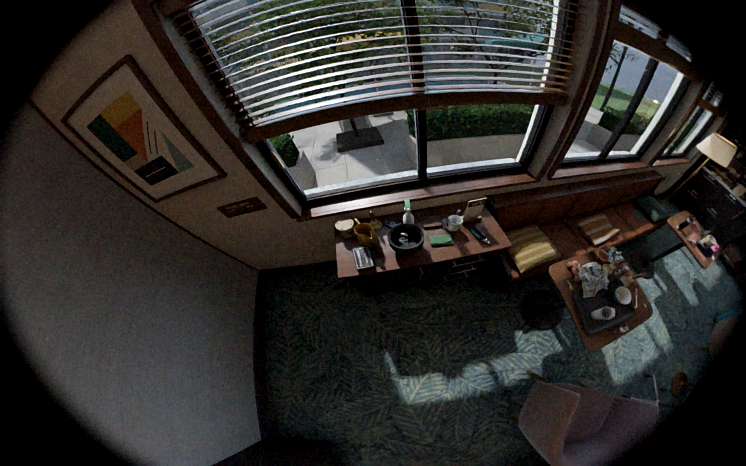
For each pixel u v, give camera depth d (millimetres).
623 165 1051
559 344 1063
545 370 959
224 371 950
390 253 1092
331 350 1398
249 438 688
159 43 252
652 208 1067
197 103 489
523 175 1133
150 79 350
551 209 1221
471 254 1003
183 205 934
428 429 843
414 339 1375
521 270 1126
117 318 509
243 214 1096
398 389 1114
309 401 1098
